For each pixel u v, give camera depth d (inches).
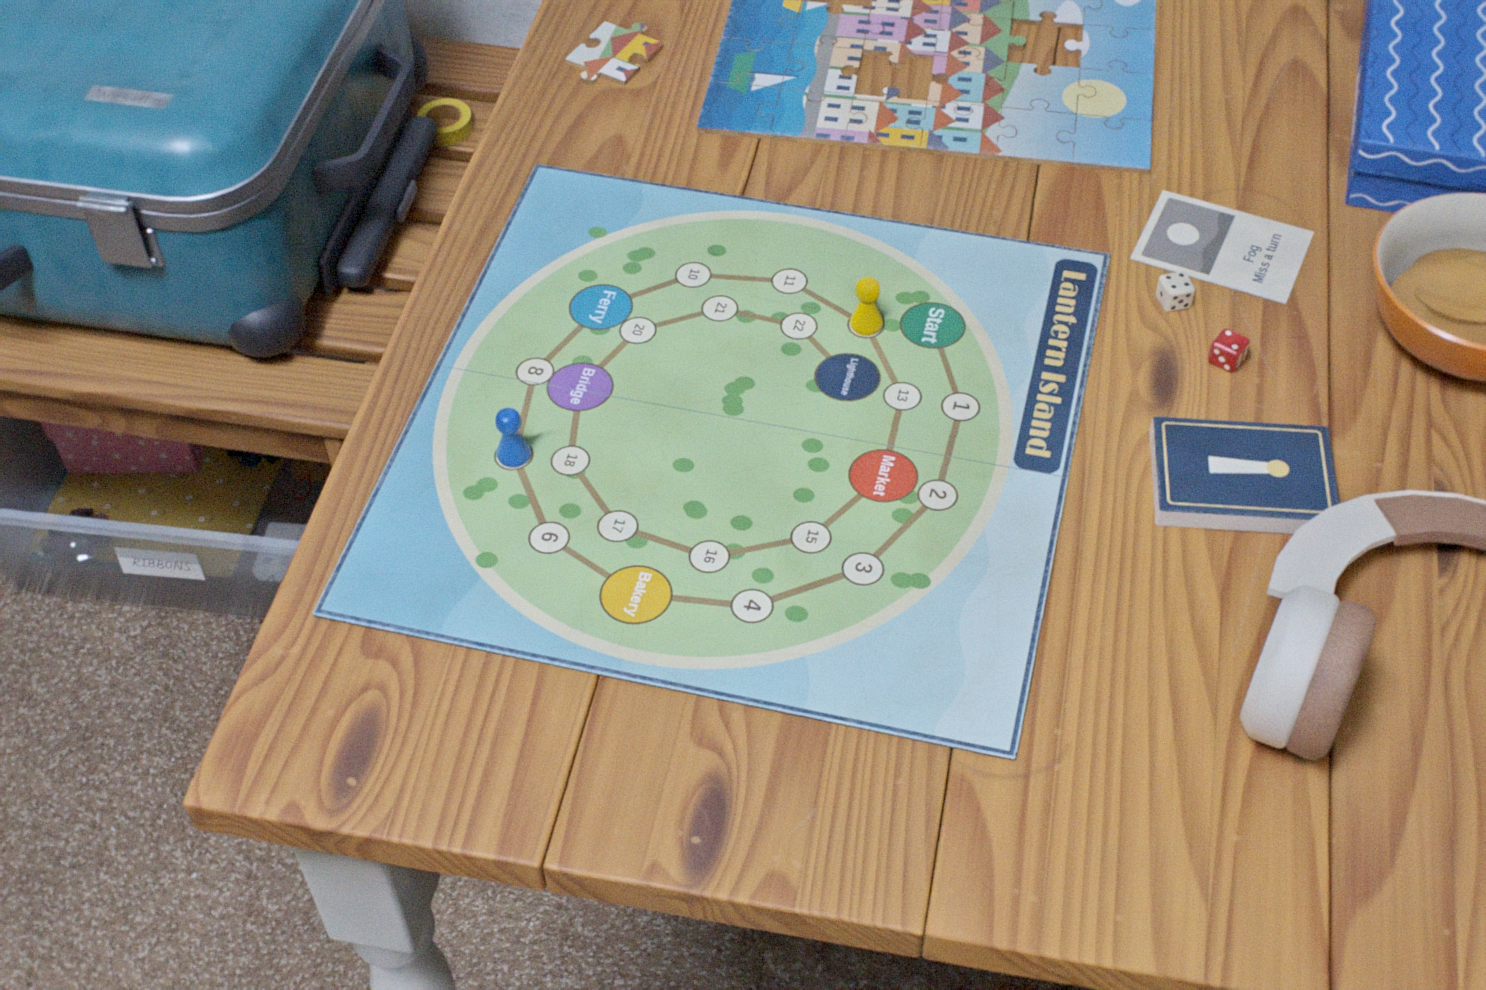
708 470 37.22
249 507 73.05
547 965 61.05
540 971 60.92
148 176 50.28
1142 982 30.51
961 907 31.06
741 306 40.21
